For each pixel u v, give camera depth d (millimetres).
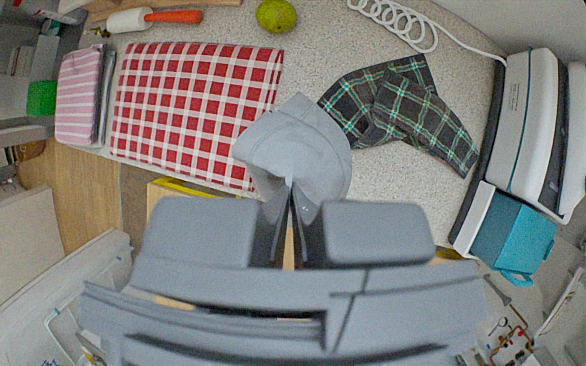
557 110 133
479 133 299
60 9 176
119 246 1426
